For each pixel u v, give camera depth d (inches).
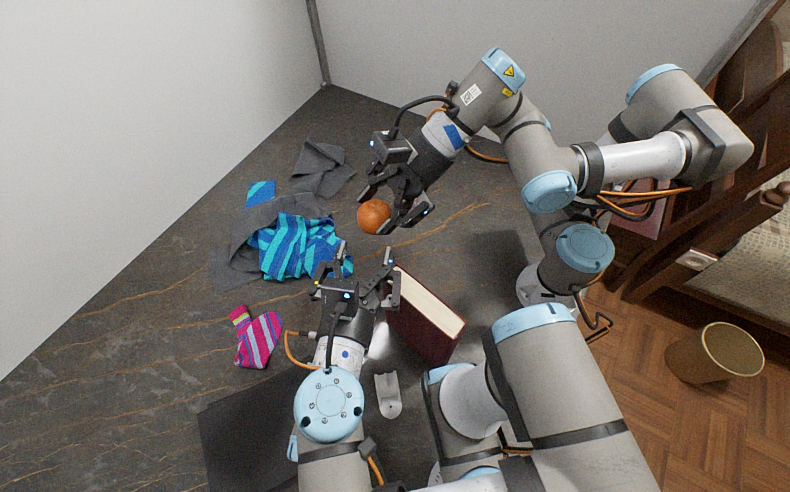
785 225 44.47
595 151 16.68
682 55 25.11
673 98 18.05
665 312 61.67
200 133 33.69
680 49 24.92
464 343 27.78
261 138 40.92
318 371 12.34
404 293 21.01
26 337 28.01
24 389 27.32
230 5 30.83
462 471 17.06
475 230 33.41
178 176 33.63
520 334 11.64
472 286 30.35
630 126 20.03
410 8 33.11
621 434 9.84
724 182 42.74
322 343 17.27
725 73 67.43
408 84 40.03
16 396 27.07
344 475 11.25
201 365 27.73
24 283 26.26
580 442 9.77
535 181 16.67
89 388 27.16
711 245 45.45
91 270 30.23
